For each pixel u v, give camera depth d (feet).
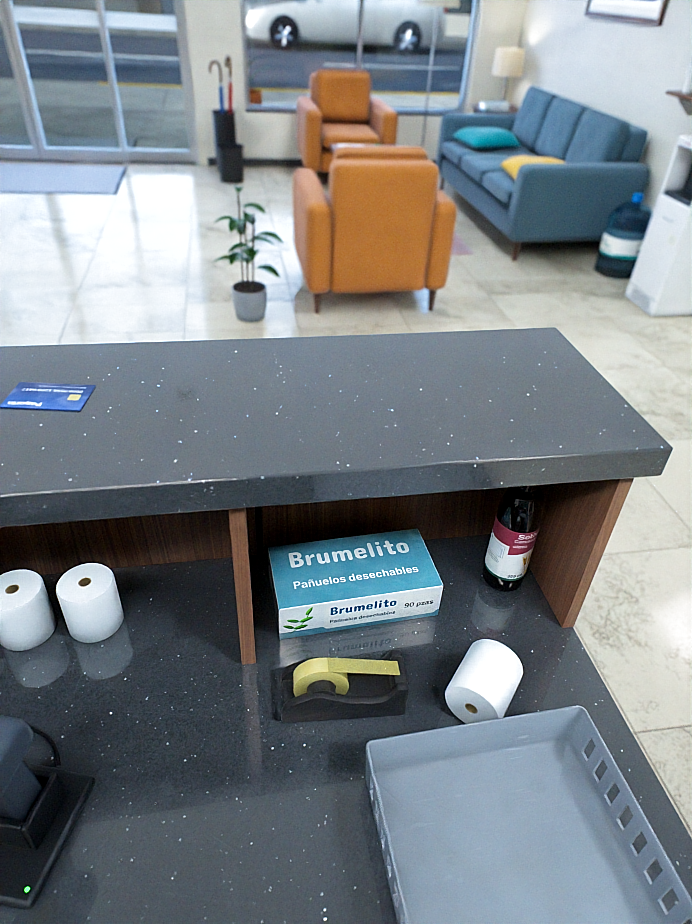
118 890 2.036
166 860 2.106
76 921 1.971
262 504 2.109
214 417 2.296
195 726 2.470
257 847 2.146
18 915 1.979
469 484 2.212
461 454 2.183
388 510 3.178
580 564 2.719
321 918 1.998
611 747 2.482
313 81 18.494
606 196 13.638
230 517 2.185
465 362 2.713
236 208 16.567
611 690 5.694
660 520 7.537
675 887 1.953
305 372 2.585
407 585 2.816
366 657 2.749
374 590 2.785
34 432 2.174
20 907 1.967
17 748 1.819
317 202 10.479
